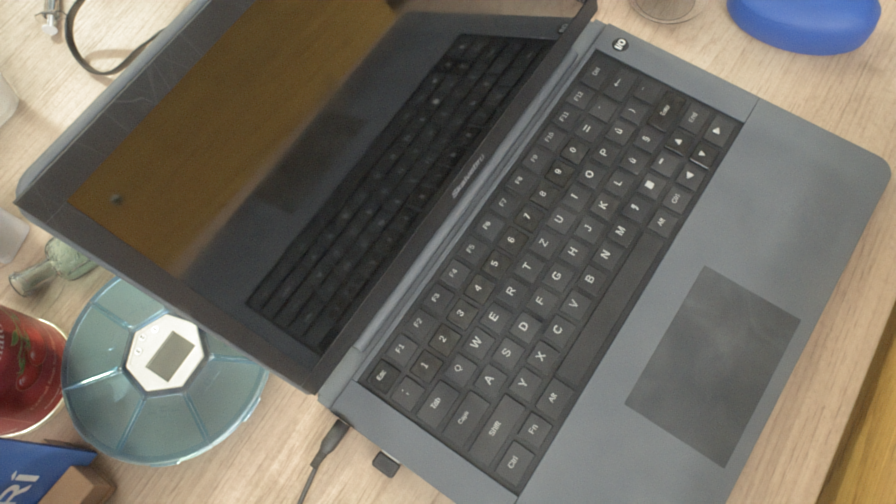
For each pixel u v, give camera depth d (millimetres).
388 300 391
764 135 426
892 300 398
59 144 201
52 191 203
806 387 383
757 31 461
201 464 383
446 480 360
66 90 482
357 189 325
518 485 360
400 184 353
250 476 380
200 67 228
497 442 367
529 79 419
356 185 323
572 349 383
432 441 368
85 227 217
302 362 349
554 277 399
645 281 398
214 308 280
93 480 363
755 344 378
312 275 325
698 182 417
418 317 395
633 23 480
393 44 302
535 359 382
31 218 203
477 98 380
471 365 383
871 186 410
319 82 275
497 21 363
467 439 368
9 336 345
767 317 383
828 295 387
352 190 323
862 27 437
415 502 370
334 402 379
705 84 442
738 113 433
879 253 409
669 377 374
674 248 401
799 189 411
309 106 276
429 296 399
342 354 376
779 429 375
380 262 369
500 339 390
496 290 400
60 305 422
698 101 441
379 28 291
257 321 306
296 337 335
